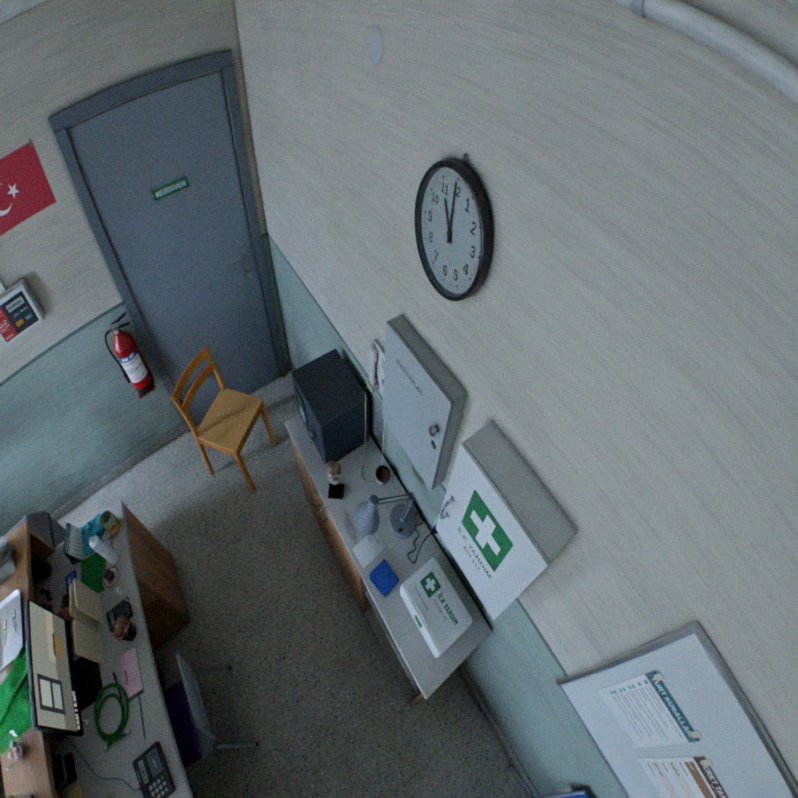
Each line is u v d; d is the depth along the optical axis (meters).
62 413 2.065
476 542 1.134
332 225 1.468
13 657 1.129
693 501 0.580
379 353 1.512
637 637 0.825
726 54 0.255
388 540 1.755
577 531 0.902
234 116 1.749
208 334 2.566
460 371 1.099
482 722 2.122
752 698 0.553
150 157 1.598
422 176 0.888
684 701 0.723
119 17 1.082
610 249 0.554
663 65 0.349
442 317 1.071
